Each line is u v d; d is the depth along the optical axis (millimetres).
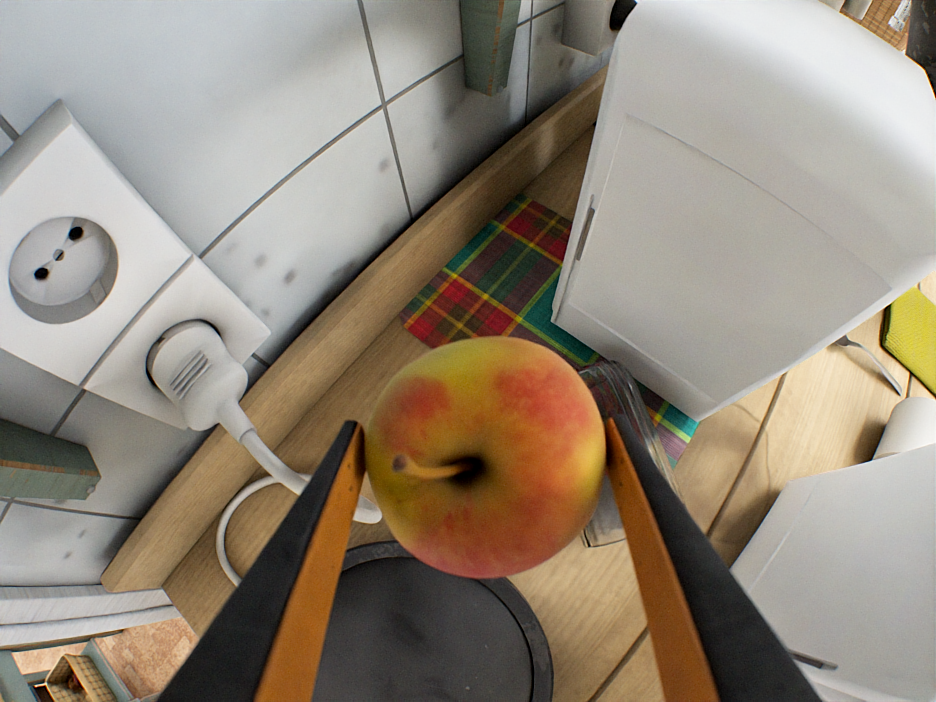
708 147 116
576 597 236
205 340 151
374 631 219
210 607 236
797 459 259
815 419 270
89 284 113
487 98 279
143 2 84
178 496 215
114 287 112
